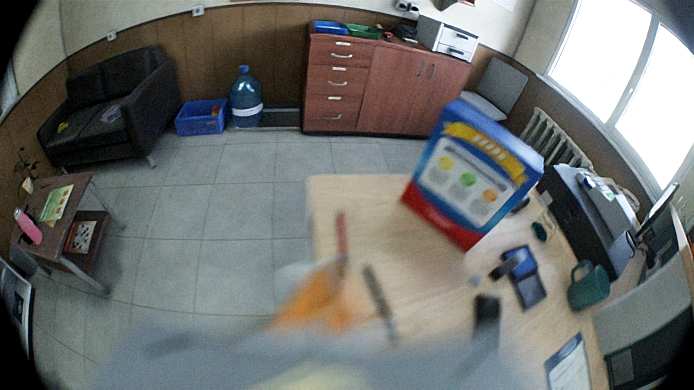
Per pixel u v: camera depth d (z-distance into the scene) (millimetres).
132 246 894
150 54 1042
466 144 298
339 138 1814
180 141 1499
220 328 796
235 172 1400
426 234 404
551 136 1547
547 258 407
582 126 1210
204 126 1533
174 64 1338
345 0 1323
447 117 299
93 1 505
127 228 947
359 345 69
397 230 400
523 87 1615
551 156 1463
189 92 1572
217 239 1079
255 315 880
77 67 823
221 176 1357
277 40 1469
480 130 274
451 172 337
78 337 398
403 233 398
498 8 1394
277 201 1317
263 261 1063
